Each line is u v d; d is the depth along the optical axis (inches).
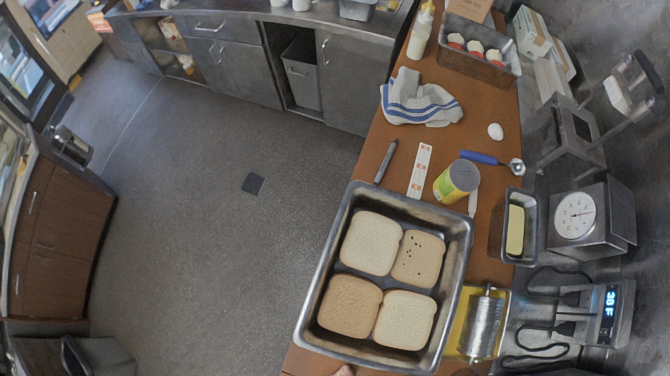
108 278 34.74
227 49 41.50
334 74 40.80
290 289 45.44
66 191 24.43
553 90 28.47
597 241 14.82
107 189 42.06
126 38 44.18
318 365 14.22
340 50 35.39
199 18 34.40
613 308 10.91
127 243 41.25
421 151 23.62
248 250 47.81
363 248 16.97
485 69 27.46
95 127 53.93
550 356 14.77
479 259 19.47
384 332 14.15
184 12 32.56
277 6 32.09
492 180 23.20
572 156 22.82
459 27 31.83
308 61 57.19
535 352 15.16
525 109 28.72
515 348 15.52
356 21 31.42
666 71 12.38
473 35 32.12
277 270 46.89
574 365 13.78
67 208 24.66
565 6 33.60
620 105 14.68
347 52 35.38
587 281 18.64
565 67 31.77
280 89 50.97
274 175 56.51
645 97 16.57
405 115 23.58
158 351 30.65
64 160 27.04
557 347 15.19
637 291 11.79
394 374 14.39
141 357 27.73
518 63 27.43
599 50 26.49
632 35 18.01
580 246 16.45
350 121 52.75
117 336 27.66
